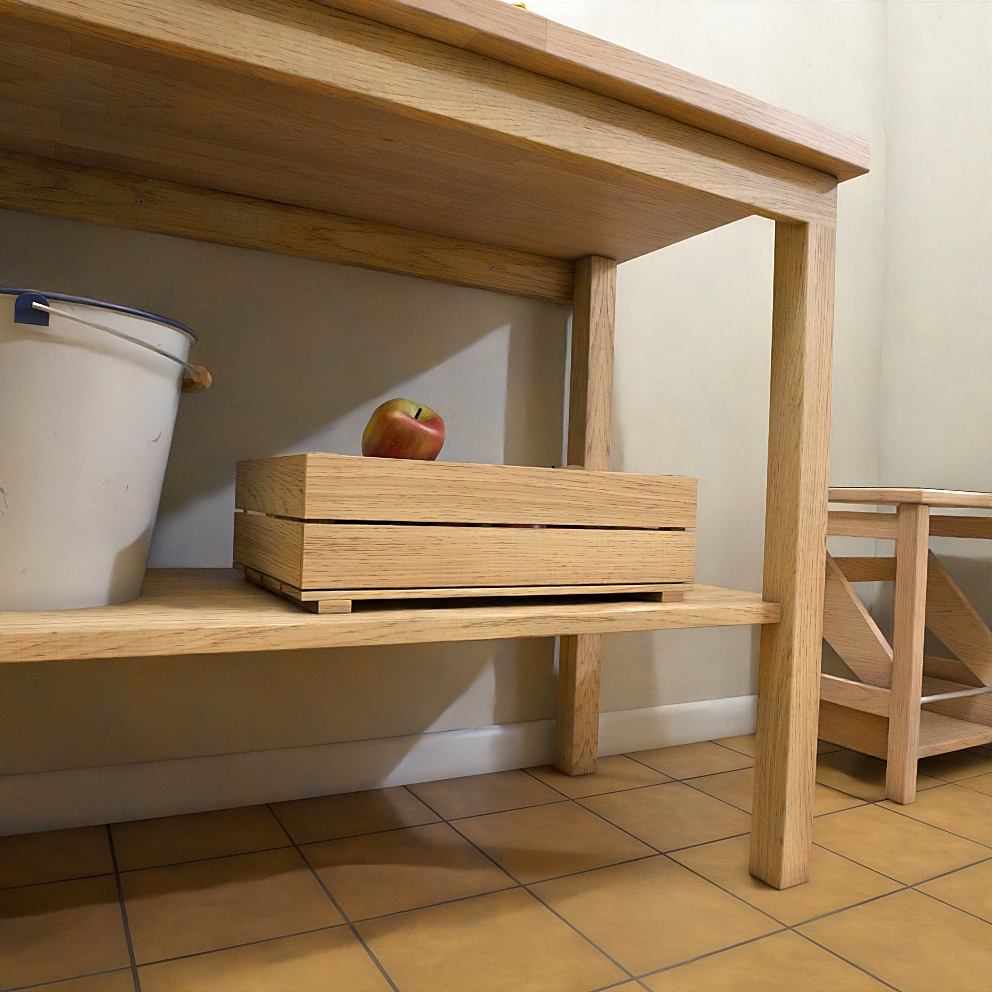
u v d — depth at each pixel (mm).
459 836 1028
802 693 914
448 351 1245
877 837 1063
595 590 846
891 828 1095
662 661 1459
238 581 930
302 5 628
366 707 1191
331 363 1157
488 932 798
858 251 1700
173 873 889
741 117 814
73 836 967
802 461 907
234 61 608
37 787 972
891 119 1731
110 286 1016
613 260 1294
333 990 690
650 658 1446
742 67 1533
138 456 706
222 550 1089
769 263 1573
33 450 635
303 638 659
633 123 786
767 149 869
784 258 934
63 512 655
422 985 703
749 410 1552
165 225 1022
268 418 1116
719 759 1384
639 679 1434
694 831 1070
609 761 1355
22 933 747
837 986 719
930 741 1295
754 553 1565
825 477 926
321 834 1015
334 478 710
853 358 1696
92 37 690
